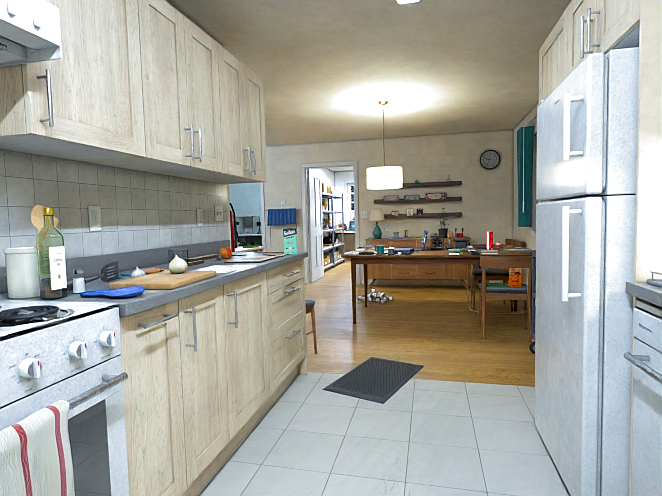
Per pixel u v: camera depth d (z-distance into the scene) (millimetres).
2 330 925
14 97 1257
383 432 2232
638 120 1361
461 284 6782
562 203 1694
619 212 1414
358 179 7064
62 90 1370
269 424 2349
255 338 2199
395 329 4268
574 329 1566
